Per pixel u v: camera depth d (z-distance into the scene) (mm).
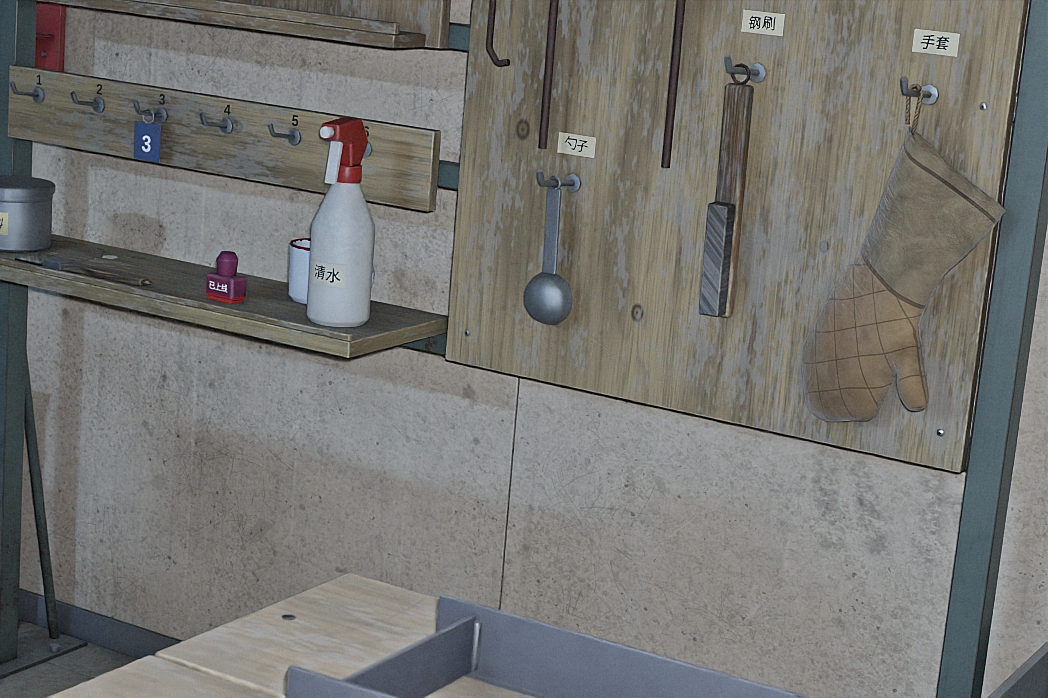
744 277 2315
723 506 2584
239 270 2929
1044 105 2126
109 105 2761
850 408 2209
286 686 1023
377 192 2557
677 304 2364
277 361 2917
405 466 2829
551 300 2383
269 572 2983
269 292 2599
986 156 2151
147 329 3034
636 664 1002
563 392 2681
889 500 2468
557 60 2398
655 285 2375
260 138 2638
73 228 3080
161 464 3059
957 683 2270
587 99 2385
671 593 2642
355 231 2409
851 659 2525
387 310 2551
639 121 2354
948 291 2194
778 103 2263
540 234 2444
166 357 3023
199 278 2649
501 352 2497
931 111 2175
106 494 3126
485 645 1045
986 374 2201
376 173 2553
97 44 3003
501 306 2488
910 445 2243
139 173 2998
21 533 3232
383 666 973
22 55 2865
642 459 2635
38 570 3225
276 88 2847
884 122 2203
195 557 3052
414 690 1003
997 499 2215
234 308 2450
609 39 2359
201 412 3004
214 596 3044
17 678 3026
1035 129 2135
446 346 2538
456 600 1050
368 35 2443
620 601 2683
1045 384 2348
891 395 2245
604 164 2386
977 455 2220
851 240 2243
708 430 2579
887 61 2192
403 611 1141
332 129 2364
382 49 2747
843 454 2490
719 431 2572
